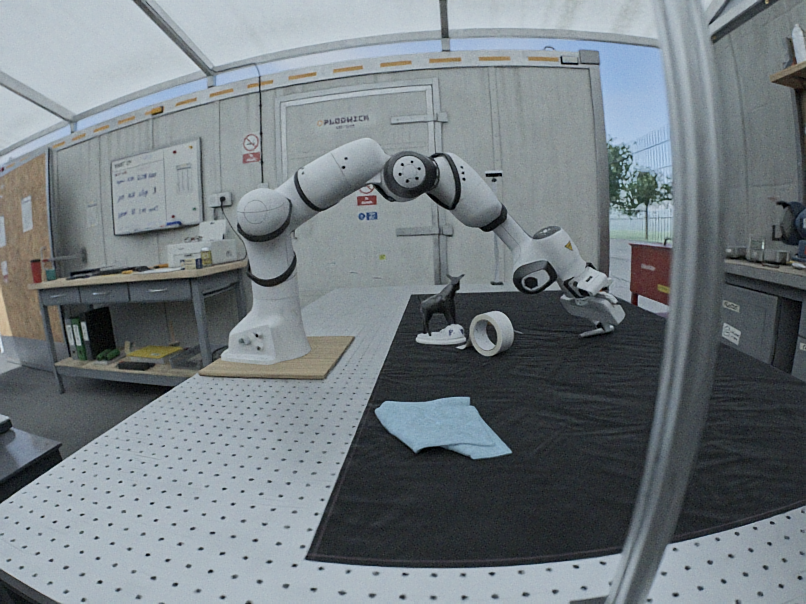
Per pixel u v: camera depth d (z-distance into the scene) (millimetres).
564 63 2075
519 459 462
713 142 139
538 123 2189
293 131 2361
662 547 179
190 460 471
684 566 250
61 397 2249
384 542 335
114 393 2387
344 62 2237
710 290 153
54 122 2562
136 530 323
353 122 2309
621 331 992
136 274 1983
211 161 2469
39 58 1739
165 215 2555
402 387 720
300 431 563
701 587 224
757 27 1261
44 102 2172
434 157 892
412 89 2226
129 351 2521
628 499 355
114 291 2070
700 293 152
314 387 736
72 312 2877
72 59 1869
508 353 881
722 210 144
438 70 2197
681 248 161
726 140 1774
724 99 1704
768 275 864
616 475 400
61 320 2561
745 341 1017
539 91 2148
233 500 394
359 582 286
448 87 2212
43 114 2391
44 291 2164
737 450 392
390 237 2419
